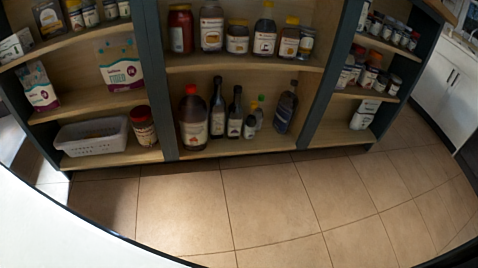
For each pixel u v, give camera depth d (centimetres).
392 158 93.3
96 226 15.7
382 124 81.7
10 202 16.0
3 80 41.6
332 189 82.0
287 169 90.0
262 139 85.6
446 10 21.8
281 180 86.2
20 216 15.1
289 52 53.0
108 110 78.3
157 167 91.7
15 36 32.9
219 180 86.9
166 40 59.3
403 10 43.4
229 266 63.5
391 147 99.5
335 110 91.7
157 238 70.2
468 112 67.8
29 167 91.9
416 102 132.8
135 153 81.2
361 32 44.5
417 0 27.0
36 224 14.8
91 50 56.5
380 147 99.4
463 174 79.9
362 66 59.5
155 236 70.7
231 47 53.5
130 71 55.6
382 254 59.0
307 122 71.3
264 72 73.0
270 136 86.8
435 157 93.2
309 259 62.9
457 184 74.9
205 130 73.7
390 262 55.9
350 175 86.6
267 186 84.4
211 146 83.1
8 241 13.1
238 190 83.5
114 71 55.2
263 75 74.0
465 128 73.6
